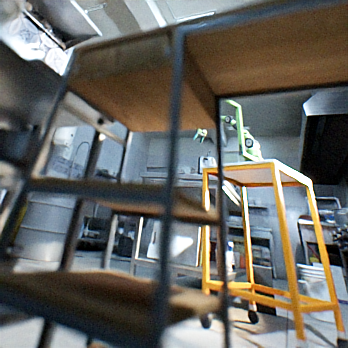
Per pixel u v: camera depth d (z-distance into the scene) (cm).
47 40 165.0
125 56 84.9
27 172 73.6
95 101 100.8
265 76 97.5
